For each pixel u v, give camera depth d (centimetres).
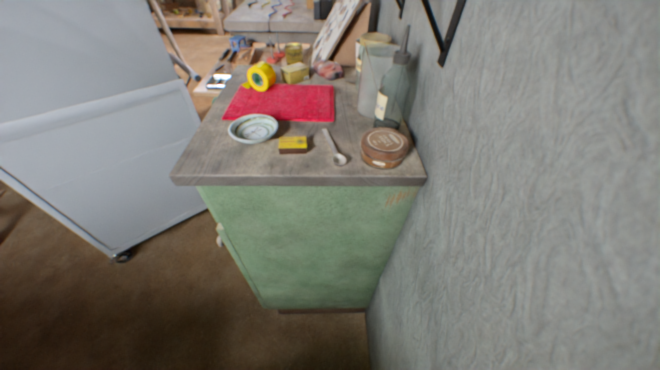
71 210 92.6
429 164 42.1
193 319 104.1
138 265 119.8
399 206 50.4
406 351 53.6
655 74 13.5
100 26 70.9
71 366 92.1
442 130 37.5
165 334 100.0
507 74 24.3
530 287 21.6
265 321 104.3
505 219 24.5
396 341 60.9
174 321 103.4
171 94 92.5
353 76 70.5
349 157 45.4
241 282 115.4
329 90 63.0
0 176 74.6
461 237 32.3
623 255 14.9
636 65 14.3
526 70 22.0
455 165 33.8
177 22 357.6
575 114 17.7
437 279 39.1
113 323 102.3
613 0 15.4
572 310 17.9
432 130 40.9
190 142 47.2
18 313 104.0
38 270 116.9
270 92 61.2
